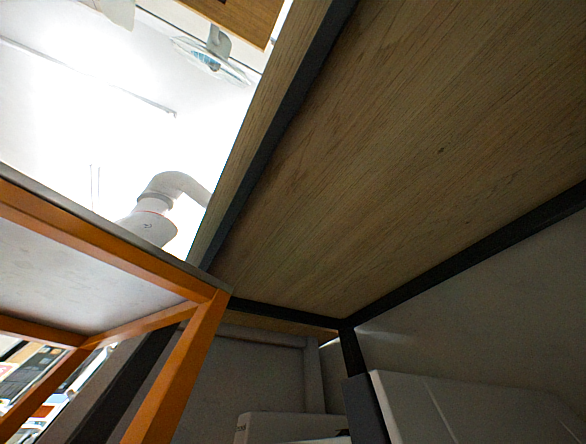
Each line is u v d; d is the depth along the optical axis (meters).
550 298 0.332
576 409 0.262
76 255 0.234
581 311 0.299
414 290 0.481
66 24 1.410
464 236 0.406
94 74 1.594
